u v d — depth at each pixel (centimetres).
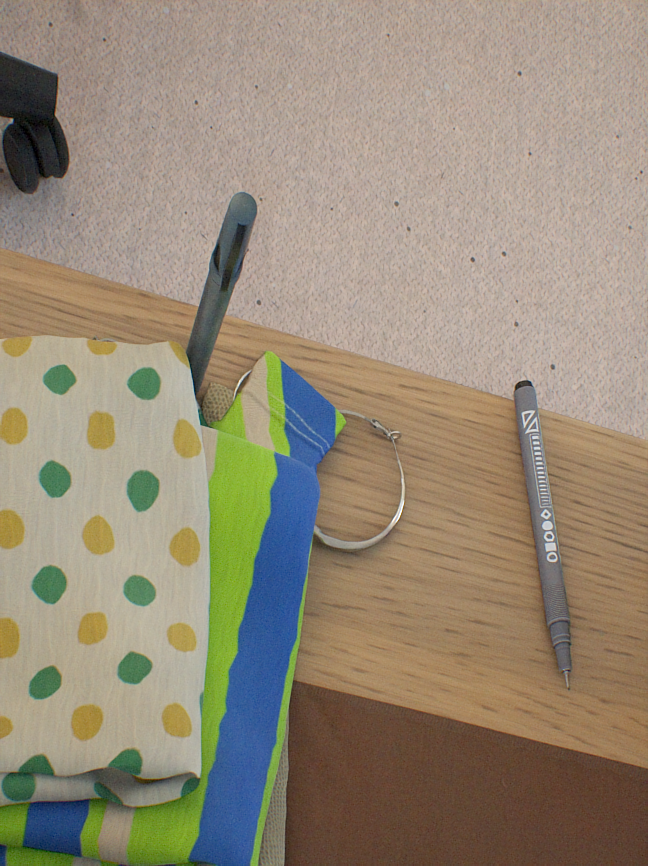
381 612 114.5
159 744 103.1
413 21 220.3
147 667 105.3
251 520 111.1
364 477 116.8
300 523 111.8
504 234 214.5
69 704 104.8
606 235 217.1
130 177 207.6
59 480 109.7
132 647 106.0
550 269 214.4
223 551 110.8
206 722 107.3
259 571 110.9
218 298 109.1
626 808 113.9
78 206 205.4
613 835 113.2
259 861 106.6
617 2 226.6
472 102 218.7
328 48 217.1
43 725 104.4
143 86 211.1
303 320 206.6
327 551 115.0
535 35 223.0
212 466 111.8
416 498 117.1
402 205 213.1
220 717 107.7
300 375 118.0
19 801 103.6
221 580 110.6
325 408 116.8
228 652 109.7
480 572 116.5
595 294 214.6
